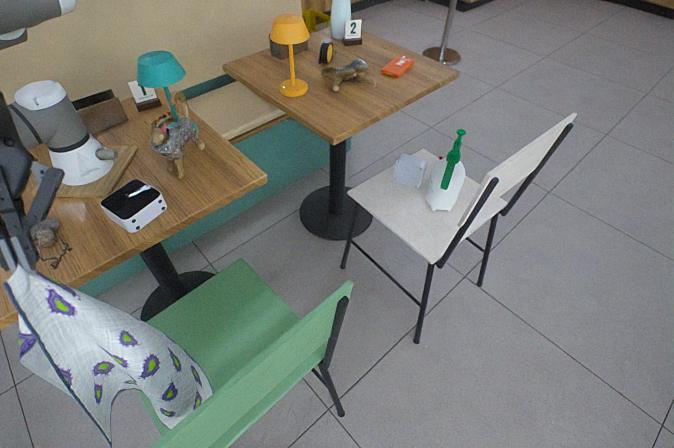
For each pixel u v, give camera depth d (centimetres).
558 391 124.1
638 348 134.0
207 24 155.5
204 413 46.1
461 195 123.8
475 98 254.4
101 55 135.4
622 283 153.1
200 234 170.2
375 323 141.6
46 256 71.4
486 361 131.4
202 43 158.2
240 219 178.1
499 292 150.6
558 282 153.6
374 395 123.8
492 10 373.3
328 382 99.0
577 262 160.5
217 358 86.6
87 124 96.8
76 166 80.9
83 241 74.0
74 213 79.2
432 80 119.0
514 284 153.1
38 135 72.4
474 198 81.5
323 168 203.5
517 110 244.2
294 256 163.2
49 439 114.4
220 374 84.1
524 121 235.4
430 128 229.6
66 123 75.6
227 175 87.5
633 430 115.7
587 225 175.2
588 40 323.7
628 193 190.2
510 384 125.9
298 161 188.4
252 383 53.1
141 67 81.4
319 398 123.2
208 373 84.3
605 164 206.3
